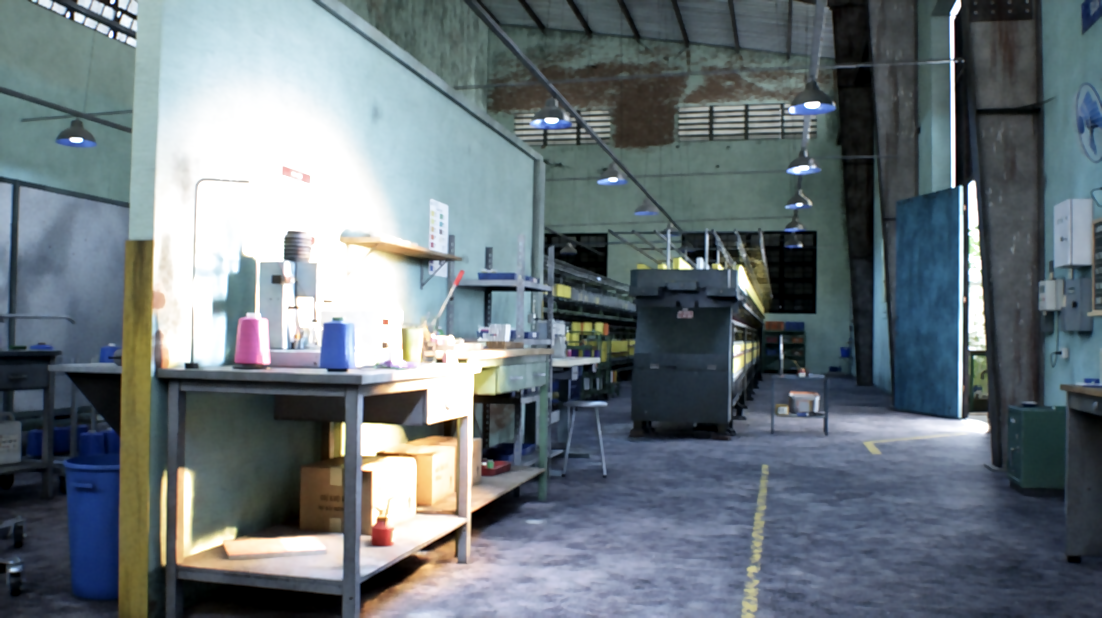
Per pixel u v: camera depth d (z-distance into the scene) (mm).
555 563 3888
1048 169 6647
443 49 24570
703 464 7013
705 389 8771
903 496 5649
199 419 3211
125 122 12594
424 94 5218
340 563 3050
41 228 6820
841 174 25833
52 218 6926
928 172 12206
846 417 11422
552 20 27184
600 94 27472
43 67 11112
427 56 23467
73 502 3207
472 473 4683
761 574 3742
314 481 3546
